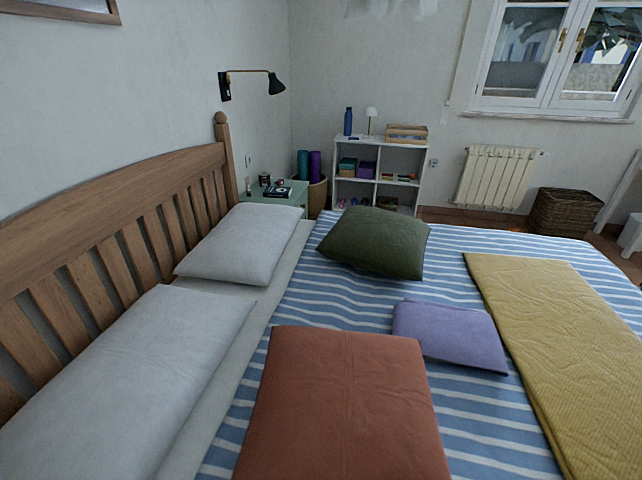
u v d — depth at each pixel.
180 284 1.223
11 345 0.737
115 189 0.967
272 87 1.721
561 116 2.395
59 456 0.594
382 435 0.545
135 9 1.018
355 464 0.511
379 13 0.563
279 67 2.381
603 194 2.647
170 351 0.797
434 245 1.431
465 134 2.616
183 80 1.297
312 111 2.769
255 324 1.050
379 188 3.008
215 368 0.852
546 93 2.395
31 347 0.783
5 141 0.712
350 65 2.516
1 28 0.679
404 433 0.554
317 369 0.641
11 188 0.735
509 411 0.759
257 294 1.181
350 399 0.589
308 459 0.511
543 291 1.132
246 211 1.511
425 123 2.633
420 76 2.458
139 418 0.659
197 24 1.343
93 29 0.885
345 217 1.283
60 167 0.842
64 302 0.855
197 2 1.324
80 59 0.859
